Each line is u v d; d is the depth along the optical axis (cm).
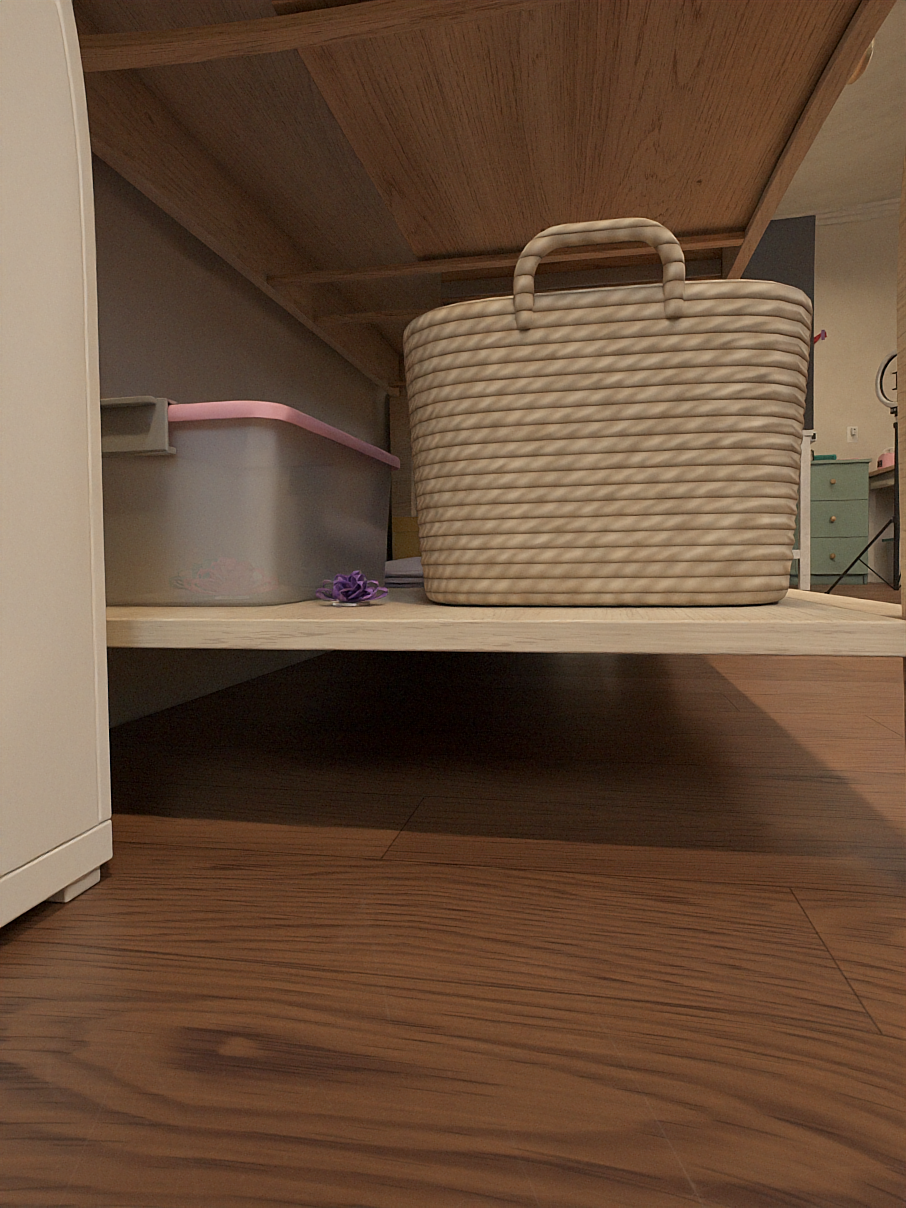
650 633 43.4
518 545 54.9
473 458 55.2
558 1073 27.2
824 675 117.9
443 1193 22.5
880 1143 25.2
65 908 40.8
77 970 34.6
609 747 74.3
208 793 61.0
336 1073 27.4
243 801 58.9
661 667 128.6
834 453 536.8
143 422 60.2
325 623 47.3
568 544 54.1
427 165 84.0
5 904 36.5
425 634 46.0
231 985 33.2
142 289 94.5
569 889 42.4
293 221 116.4
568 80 69.6
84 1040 29.7
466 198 91.8
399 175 86.1
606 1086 26.6
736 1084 26.8
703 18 63.3
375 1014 30.9
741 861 46.0
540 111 74.2
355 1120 25.1
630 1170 23.3
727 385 51.3
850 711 90.2
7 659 36.6
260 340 128.1
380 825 53.1
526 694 103.9
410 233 101.4
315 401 153.3
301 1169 23.4
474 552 56.1
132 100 81.1
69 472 41.0
